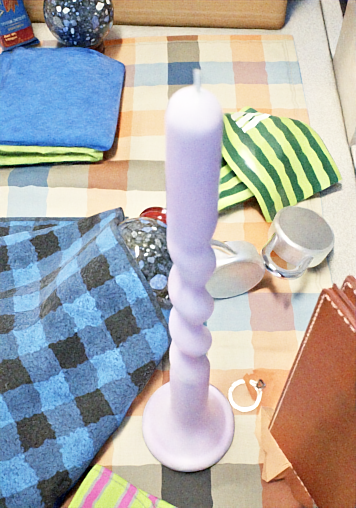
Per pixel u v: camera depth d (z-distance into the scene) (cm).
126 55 59.2
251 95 56.2
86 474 38.0
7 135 49.8
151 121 54.4
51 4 53.3
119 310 38.6
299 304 44.4
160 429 37.5
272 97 56.1
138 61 58.7
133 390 38.3
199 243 20.1
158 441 37.6
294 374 30.4
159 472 38.0
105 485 37.0
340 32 56.2
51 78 53.6
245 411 40.0
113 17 55.8
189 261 20.9
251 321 43.7
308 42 60.4
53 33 55.1
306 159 48.3
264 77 57.5
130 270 38.7
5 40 57.8
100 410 37.8
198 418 35.1
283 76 57.6
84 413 37.6
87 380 38.4
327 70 58.2
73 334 38.7
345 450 28.7
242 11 59.8
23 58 55.0
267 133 47.7
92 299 38.8
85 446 36.7
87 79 53.7
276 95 56.2
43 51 55.6
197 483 37.7
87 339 38.8
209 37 60.7
